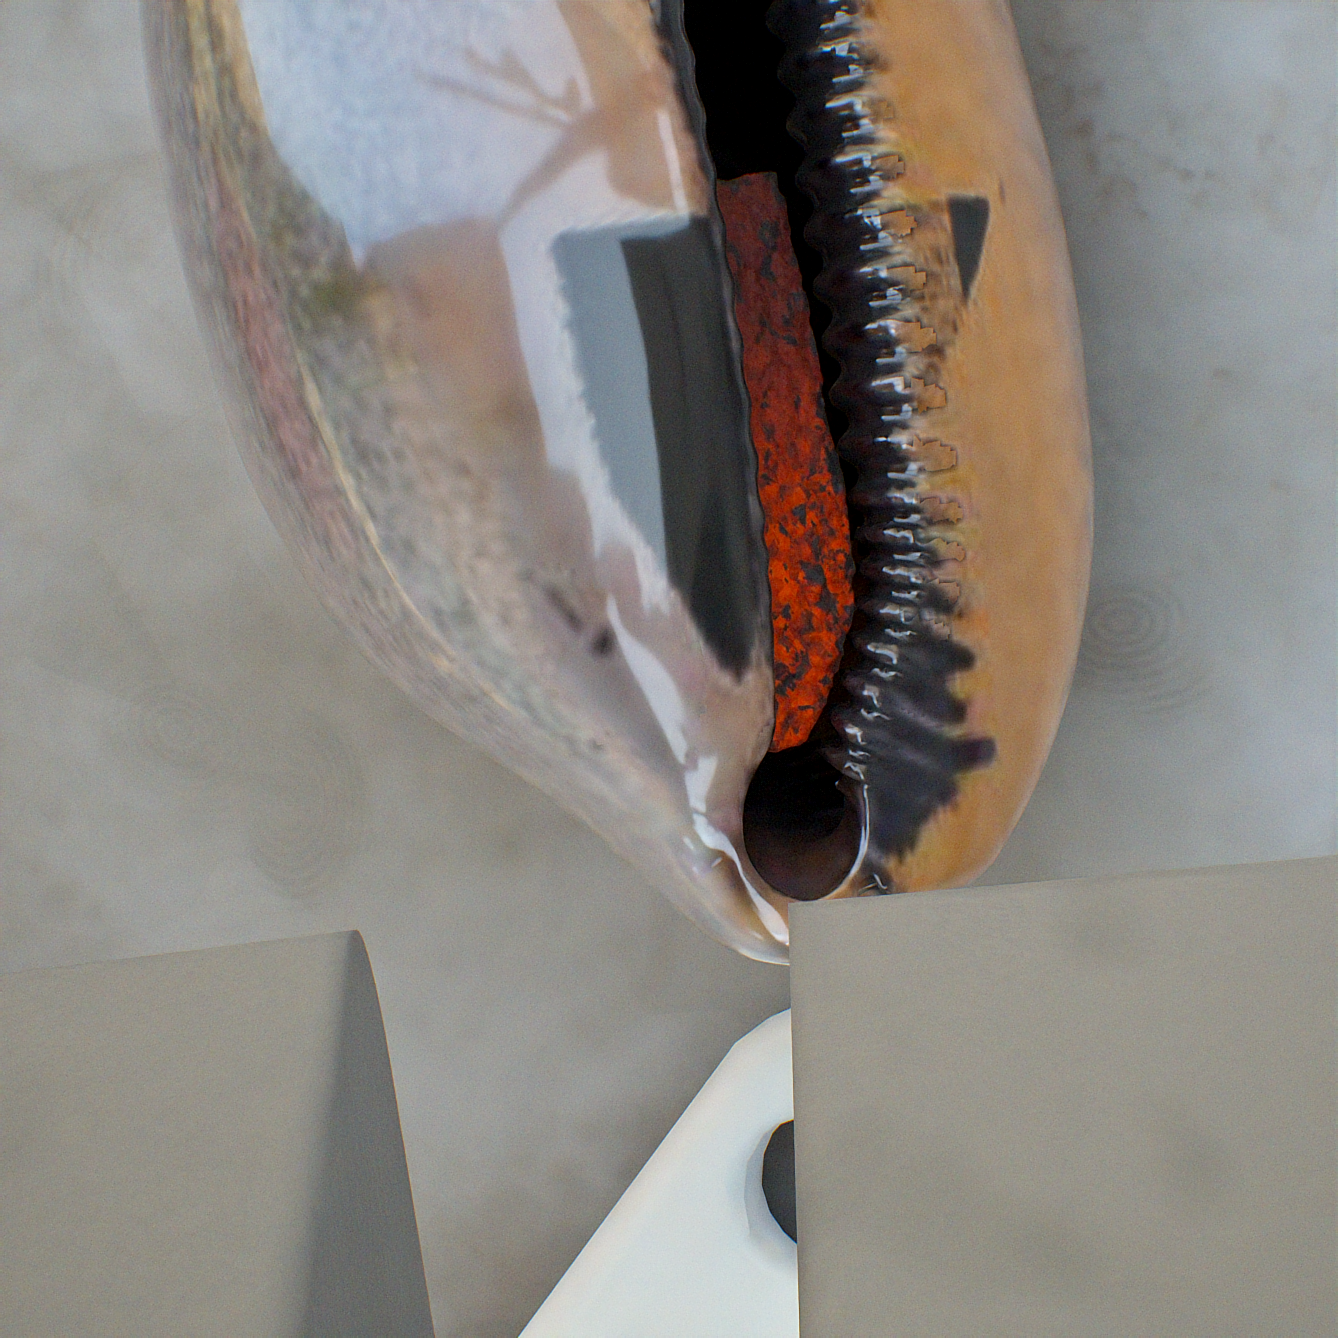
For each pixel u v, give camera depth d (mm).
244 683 212
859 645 170
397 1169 63
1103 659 197
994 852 175
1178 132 195
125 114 213
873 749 169
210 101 166
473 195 161
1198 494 195
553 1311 200
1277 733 195
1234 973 53
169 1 168
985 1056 50
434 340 162
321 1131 50
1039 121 184
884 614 170
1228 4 194
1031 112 182
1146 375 196
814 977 55
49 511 215
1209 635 196
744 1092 196
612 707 164
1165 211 196
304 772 211
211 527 212
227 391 172
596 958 206
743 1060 197
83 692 215
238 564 212
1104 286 197
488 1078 208
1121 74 196
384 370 163
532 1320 201
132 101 213
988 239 174
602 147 162
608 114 163
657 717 164
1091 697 197
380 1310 55
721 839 166
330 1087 52
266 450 169
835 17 170
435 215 161
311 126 163
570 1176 207
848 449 171
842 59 169
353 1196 53
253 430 170
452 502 163
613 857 206
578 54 163
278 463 169
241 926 212
